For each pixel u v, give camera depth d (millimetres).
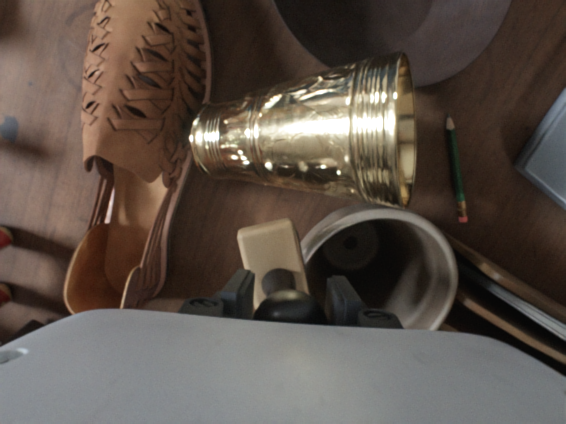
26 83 259
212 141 218
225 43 258
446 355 52
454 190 295
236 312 107
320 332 63
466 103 275
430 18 251
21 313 319
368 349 53
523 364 51
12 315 320
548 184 272
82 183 285
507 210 302
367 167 165
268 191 291
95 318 60
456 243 259
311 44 226
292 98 184
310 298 127
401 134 232
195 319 67
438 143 284
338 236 297
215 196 291
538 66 267
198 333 56
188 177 286
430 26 250
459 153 286
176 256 305
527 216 304
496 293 229
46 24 248
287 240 169
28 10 244
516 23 257
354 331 66
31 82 259
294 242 169
